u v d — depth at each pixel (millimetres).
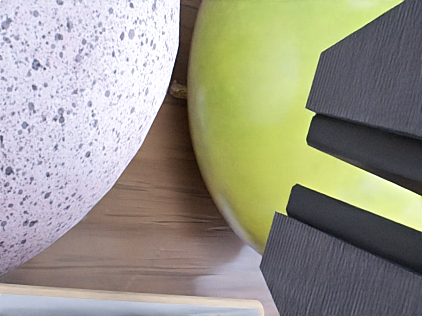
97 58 158
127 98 166
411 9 59
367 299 55
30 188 155
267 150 212
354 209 61
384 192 214
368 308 55
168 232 240
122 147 170
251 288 262
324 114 66
